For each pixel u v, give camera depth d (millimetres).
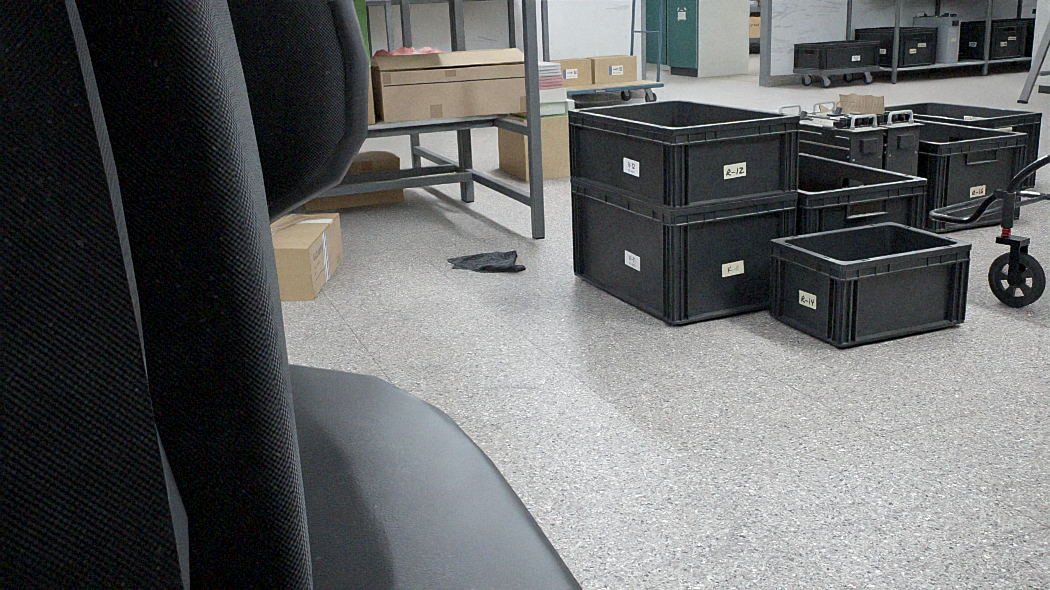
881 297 2465
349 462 375
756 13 13357
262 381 263
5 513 199
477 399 2255
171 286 257
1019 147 3545
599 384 2308
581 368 2412
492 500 355
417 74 3771
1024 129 4062
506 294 3041
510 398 2252
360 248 3698
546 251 3530
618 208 2828
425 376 2407
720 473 1859
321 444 391
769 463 1889
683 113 3140
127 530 210
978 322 2604
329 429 405
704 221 2612
